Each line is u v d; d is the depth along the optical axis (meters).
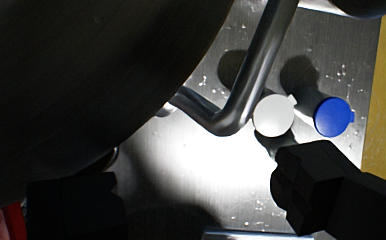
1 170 0.083
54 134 0.084
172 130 0.482
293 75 0.529
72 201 0.067
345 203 0.093
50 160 0.090
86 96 0.084
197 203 0.521
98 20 0.080
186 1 0.089
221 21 0.105
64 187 0.069
